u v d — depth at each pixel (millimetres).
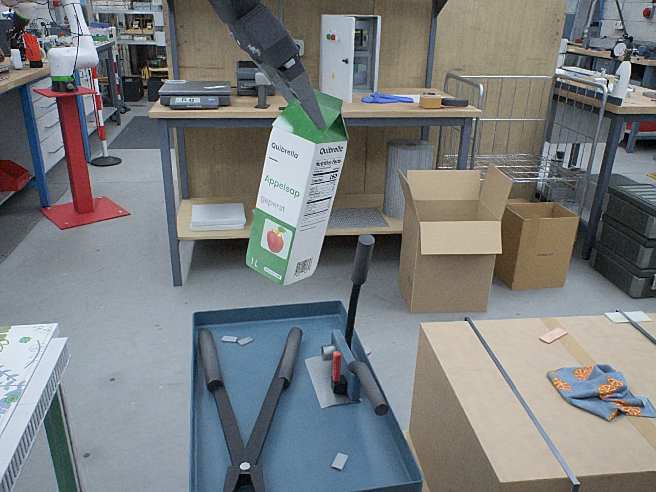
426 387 1564
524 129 3606
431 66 3313
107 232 3550
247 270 3106
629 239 2910
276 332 1145
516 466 1122
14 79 3320
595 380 1327
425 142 3460
